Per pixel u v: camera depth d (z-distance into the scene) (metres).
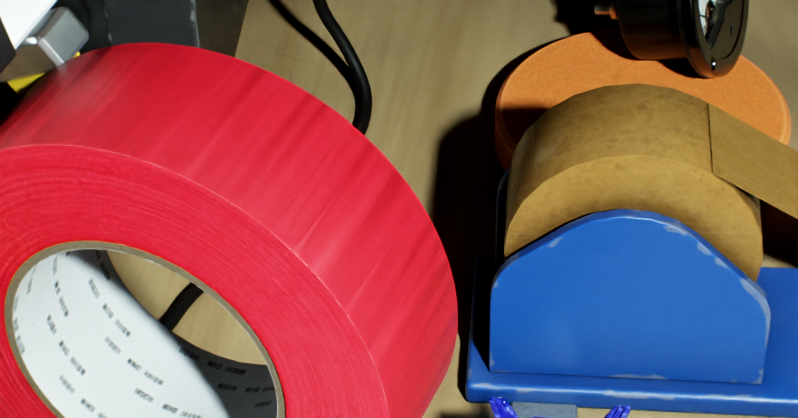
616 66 1.041
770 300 0.915
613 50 1.052
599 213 0.823
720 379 0.872
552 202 0.830
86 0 2.673
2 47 0.512
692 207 0.826
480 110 1.050
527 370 0.878
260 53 1.092
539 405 0.876
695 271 0.834
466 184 1.002
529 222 0.838
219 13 1.029
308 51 1.093
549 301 0.851
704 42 0.993
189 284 0.946
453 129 1.037
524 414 0.871
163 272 0.953
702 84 1.028
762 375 0.869
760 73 1.035
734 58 1.033
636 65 1.042
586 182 0.822
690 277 0.836
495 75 1.074
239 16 1.096
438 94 1.061
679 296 0.843
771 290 0.920
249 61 1.087
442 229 0.975
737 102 1.016
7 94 2.509
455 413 0.878
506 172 0.896
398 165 1.014
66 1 2.671
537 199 0.829
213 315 0.929
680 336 0.858
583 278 0.841
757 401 0.867
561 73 1.037
